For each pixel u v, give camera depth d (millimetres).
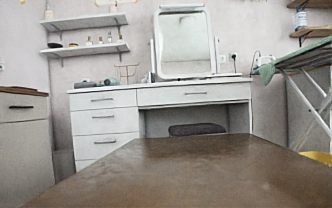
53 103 1652
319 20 1673
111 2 1627
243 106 1322
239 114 1404
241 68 1676
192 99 1203
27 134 901
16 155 817
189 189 302
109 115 1163
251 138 699
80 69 1646
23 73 1306
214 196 270
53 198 290
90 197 291
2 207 712
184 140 771
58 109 1655
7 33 1161
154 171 405
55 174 1389
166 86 1218
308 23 1672
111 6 1484
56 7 1618
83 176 394
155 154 562
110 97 1192
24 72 1317
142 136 1349
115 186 332
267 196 253
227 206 239
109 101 1193
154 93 1197
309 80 1145
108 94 1191
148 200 273
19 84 1261
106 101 1192
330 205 212
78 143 1199
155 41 1503
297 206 220
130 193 300
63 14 1622
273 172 340
